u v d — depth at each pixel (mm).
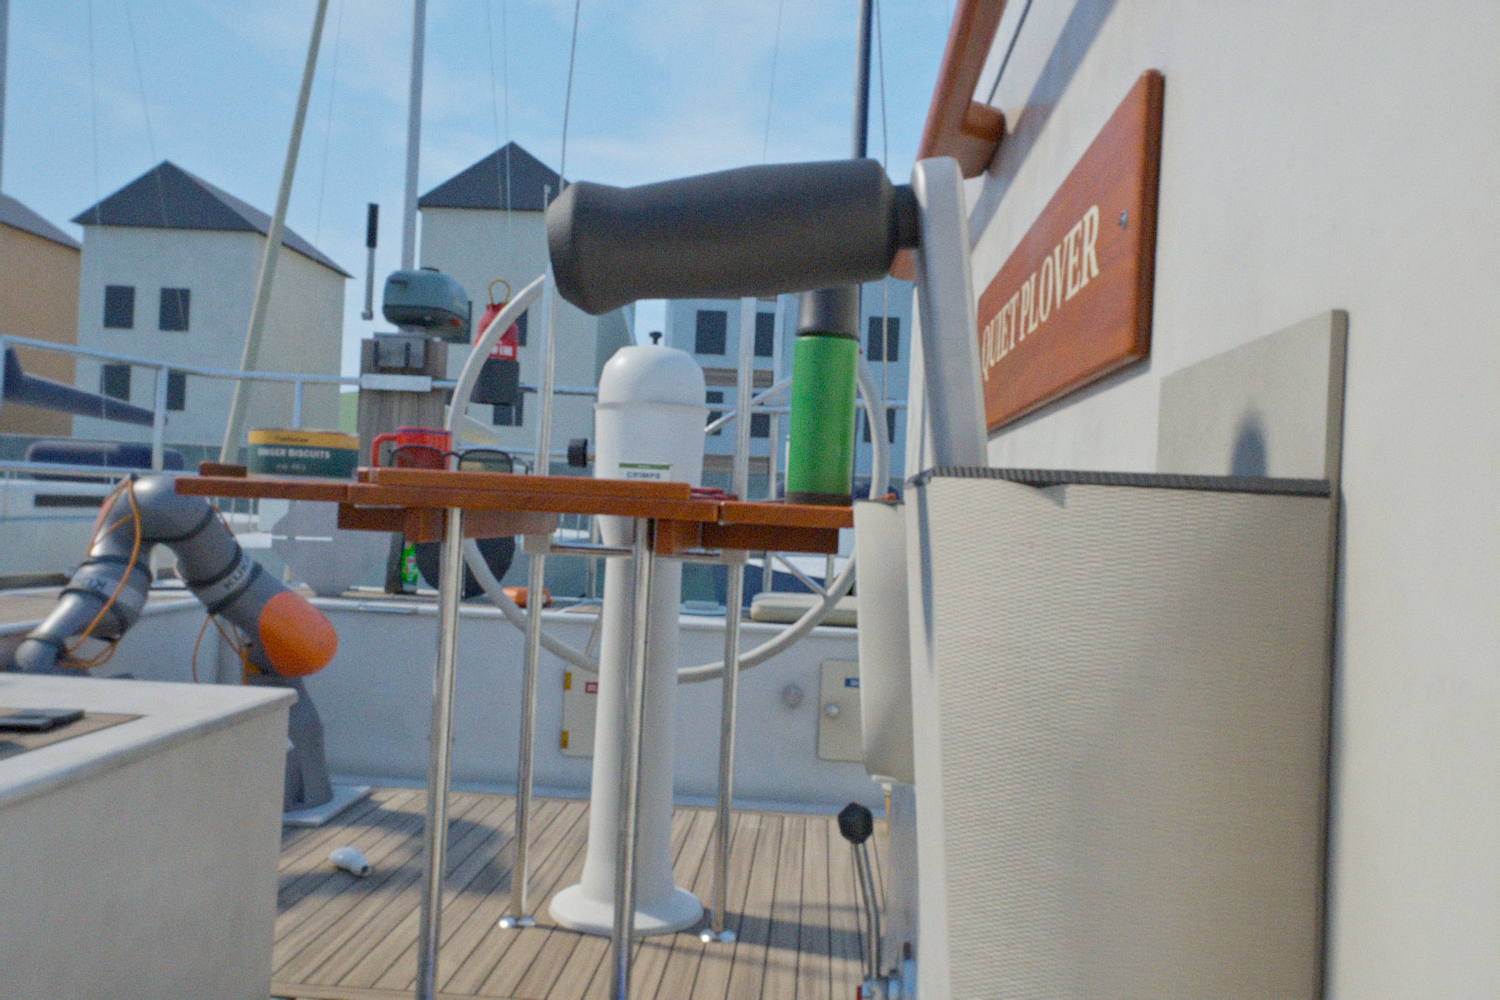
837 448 1377
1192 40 388
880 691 874
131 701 1560
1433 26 231
